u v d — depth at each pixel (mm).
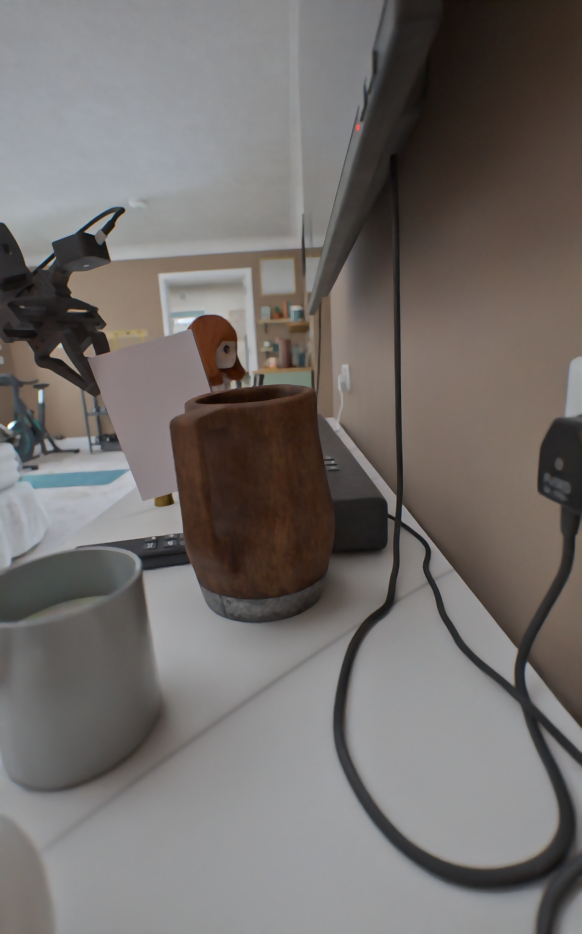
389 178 681
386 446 815
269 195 3717
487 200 355
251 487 310
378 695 257
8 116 2399
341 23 334
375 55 224
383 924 152
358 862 171
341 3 330
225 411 296
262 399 398
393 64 212
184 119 2521
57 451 5371
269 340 5159
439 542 528
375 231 810
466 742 222
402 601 358
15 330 465
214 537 289
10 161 2884
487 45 343
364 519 434
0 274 469
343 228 466
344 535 437
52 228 4199
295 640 314
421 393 572
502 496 357
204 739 233
